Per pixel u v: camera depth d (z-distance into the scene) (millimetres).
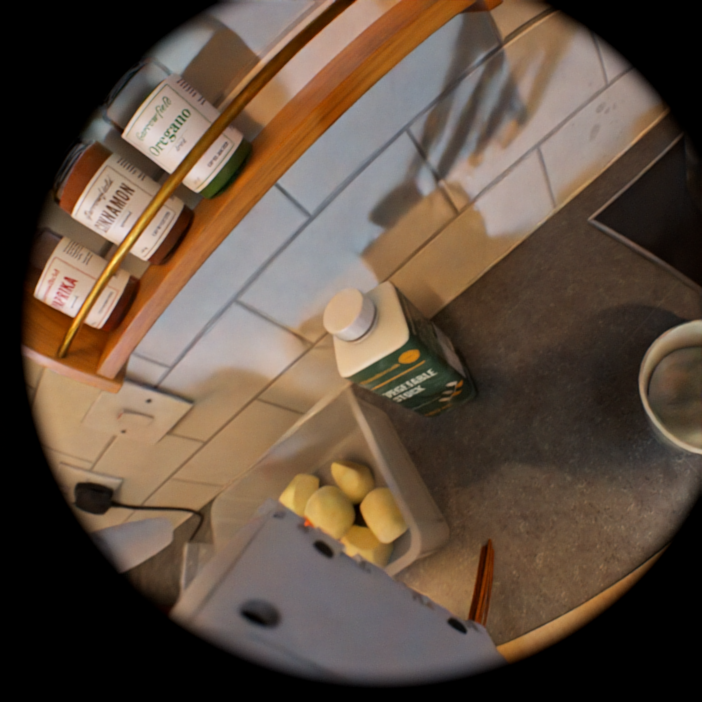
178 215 174
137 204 155
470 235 322
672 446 172
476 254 342
